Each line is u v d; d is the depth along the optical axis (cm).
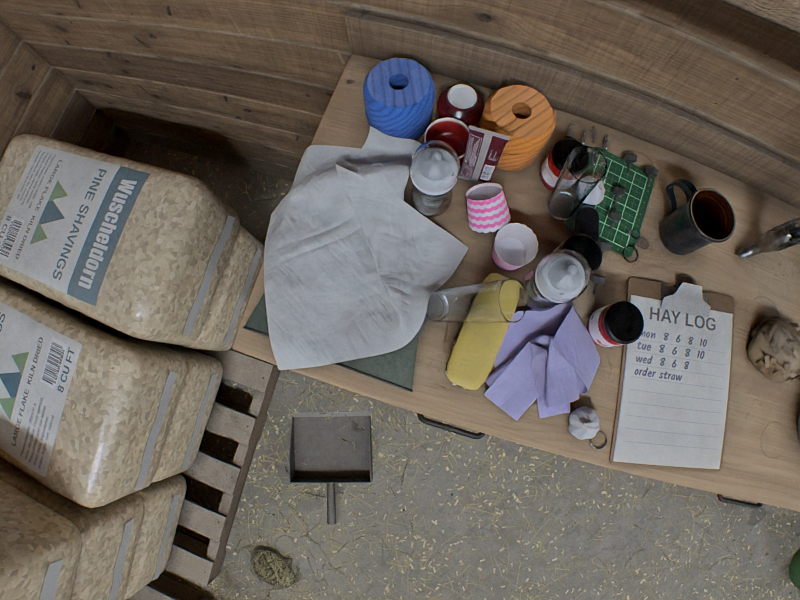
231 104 117.0
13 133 112.6
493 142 58.9
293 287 68.3
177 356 105.0
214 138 145.4
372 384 67.3
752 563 134.2
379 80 65.2
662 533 138.7
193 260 95.4
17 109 110.7
